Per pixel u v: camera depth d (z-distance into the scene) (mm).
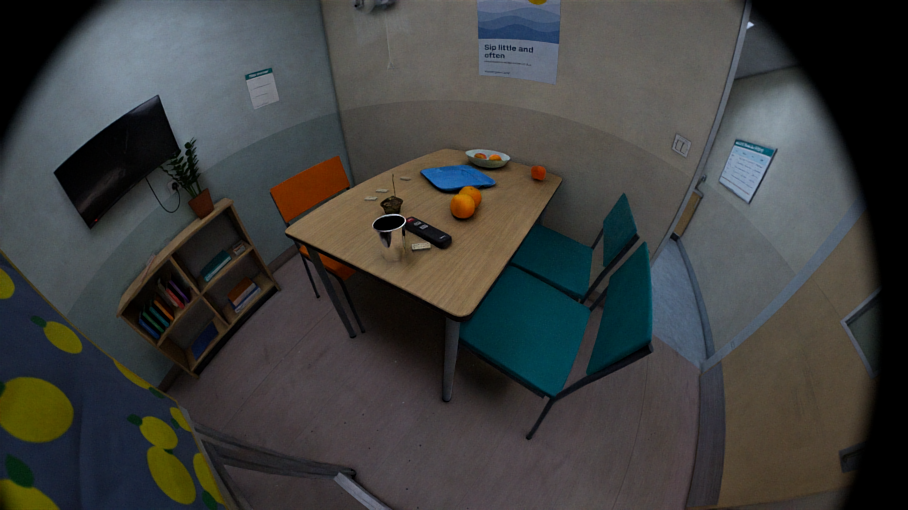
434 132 1214
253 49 513
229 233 1262
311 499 836
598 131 661
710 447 543
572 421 978
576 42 355
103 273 477
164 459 110
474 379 1164
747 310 579
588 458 853
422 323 1379
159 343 859
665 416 862
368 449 989
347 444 1003
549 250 1037
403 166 1040
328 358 1279
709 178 1012
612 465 800
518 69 633
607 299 598
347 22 636
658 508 566
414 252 597
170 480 100
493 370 1183
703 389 826
